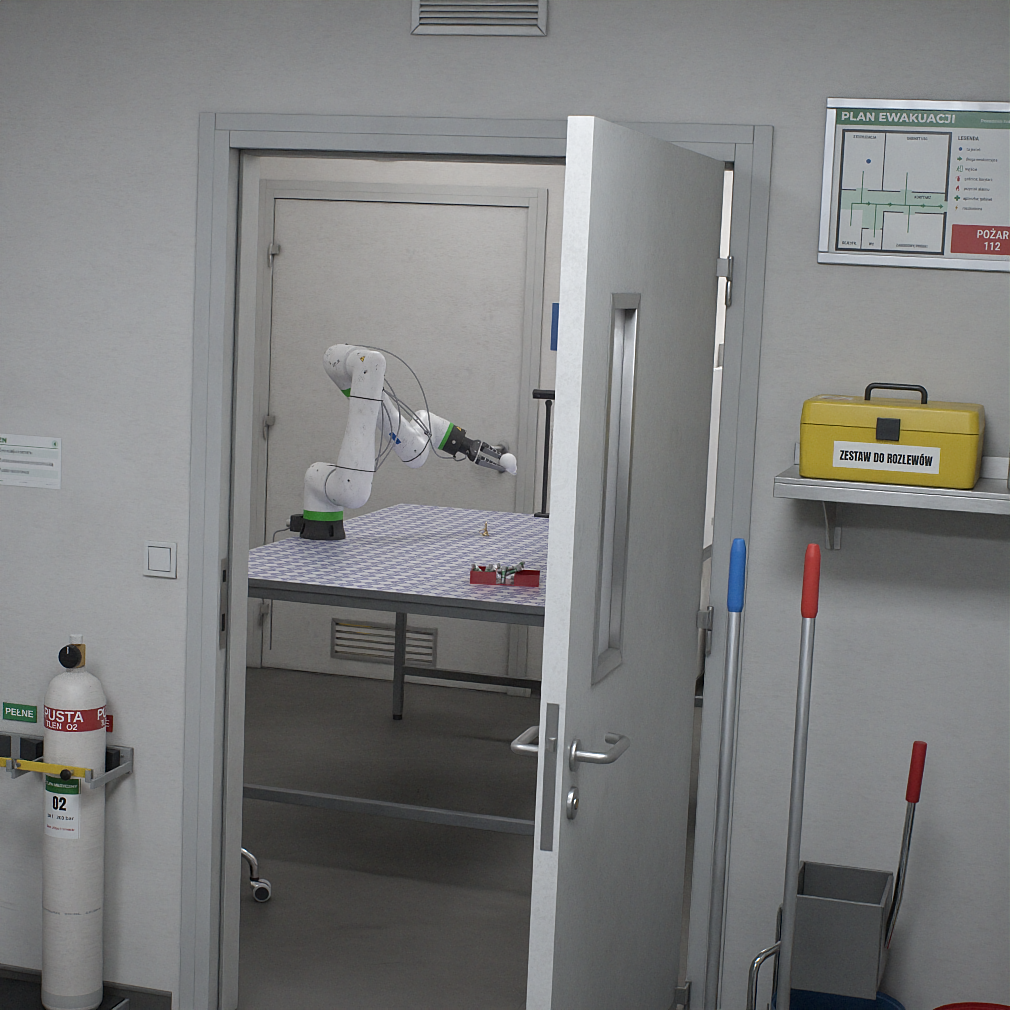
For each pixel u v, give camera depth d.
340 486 6.348
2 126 4.419
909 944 4.037
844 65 3.879
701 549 4.021
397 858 5.862
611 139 2.990
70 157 4.380
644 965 3.776
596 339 2.996
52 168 4.395
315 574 5.803
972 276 3.854
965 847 3.982
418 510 7.371
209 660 4.405
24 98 4.396
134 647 4.469
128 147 4.337
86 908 4.420
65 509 4.480
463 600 5.501
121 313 4.386
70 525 4.481
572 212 2.899
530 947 3.047
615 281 3.089
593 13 4.010
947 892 4.003
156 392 4.383
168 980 4.541
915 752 3.743
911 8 3.830
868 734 4.013
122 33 4.311
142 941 4.549
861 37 3.864
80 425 4.446
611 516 3.267
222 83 4.257
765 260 3.957
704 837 4.124
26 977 4.646
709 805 4.113
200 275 4.308
